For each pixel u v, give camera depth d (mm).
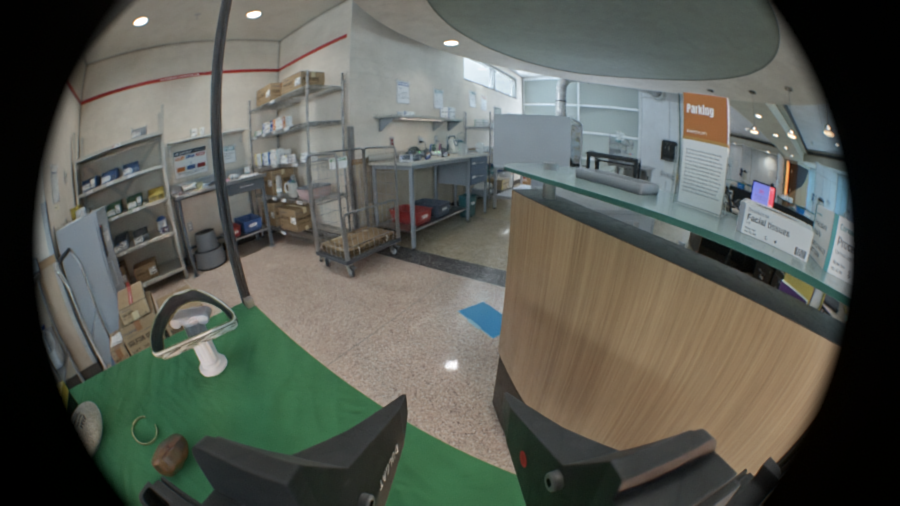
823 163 2751
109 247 1146
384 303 2132
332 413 293
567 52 2970
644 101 4544
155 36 1281
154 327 232
